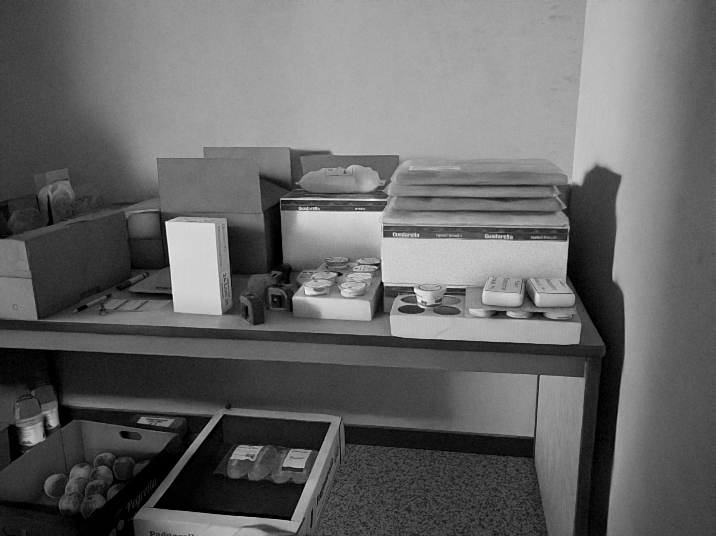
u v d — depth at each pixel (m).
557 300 1.281
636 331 1.215
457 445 2.267
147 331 1.433
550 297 1.280
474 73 1.937
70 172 2.238
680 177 0.998
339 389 2.297
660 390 1.065
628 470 1.249
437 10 1.906
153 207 1.849
